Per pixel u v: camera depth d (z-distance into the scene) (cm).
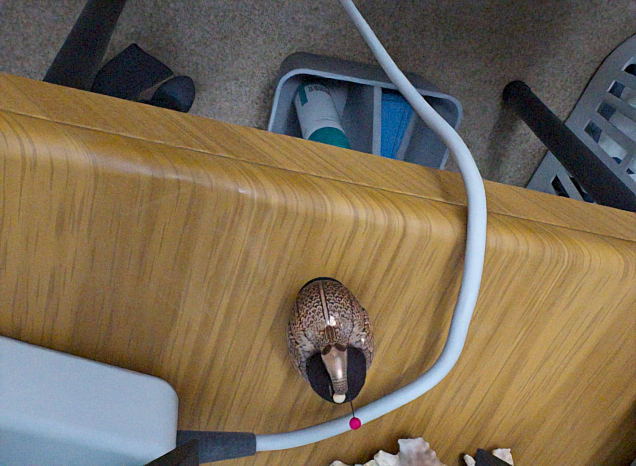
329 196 21.9
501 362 27.2
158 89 93.8
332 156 24.8
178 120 23.4
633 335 27.3
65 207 20.4
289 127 100.8
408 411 28.2
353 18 40.4
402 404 26.1
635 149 86.3
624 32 99.6
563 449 31.3
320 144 25.4
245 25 91.4
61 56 59.0
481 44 97.6
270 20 91.5
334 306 21.6
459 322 23.2
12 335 23.0
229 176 21.0
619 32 99.5
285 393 26.5
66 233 20.9
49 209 20.4
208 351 24.7
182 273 22.4
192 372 25.2
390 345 25.8
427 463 27.6
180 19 89.8
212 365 25.1
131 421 22.2
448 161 108.5
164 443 22.3
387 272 23.6
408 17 93.9
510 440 30.4
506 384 28.0
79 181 20.0
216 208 21.1
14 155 19.2
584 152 82.2
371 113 85.8
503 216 24.5
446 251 23.4
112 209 20.7
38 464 21.2
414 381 25.8
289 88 97.2
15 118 19.7
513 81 101.2
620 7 97.2
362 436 28.8
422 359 26.5
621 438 31.5
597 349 27.5
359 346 22.1
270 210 21.5
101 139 20.2
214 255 22.2
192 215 21.2
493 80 101.2
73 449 21.0
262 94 97.5
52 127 20.0
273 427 27.6
